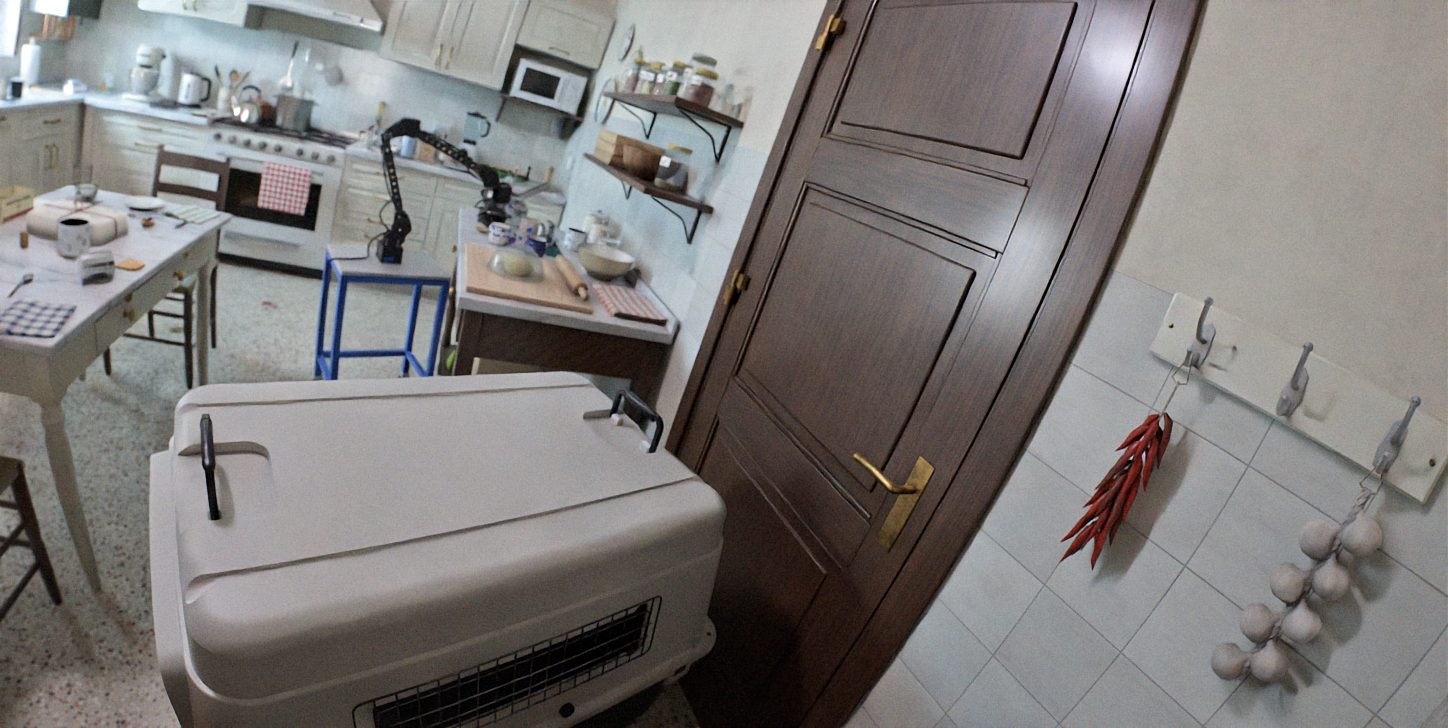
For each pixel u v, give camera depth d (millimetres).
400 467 796
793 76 1519
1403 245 393
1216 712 486
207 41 2555
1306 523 432
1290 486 482
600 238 2310
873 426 1095
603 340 1802
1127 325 695
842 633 1055
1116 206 712
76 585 867
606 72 3430
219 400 723
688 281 1872
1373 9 399
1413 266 383
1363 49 418
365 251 2027
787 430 1321
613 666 920
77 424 1267
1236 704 469
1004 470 818
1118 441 683
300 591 519
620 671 941
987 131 948
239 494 609
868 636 981
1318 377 463
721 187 1779
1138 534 634
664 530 932
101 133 2059
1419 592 331
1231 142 580
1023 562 771
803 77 1450
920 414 1010
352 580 571
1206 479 572
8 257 777
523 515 818
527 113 3804
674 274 1975
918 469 973
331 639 510
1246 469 531
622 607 886
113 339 971
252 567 511
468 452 906
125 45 2257
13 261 778
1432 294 363
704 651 1120
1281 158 522
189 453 616
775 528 1300
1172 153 653
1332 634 401
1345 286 452
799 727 1099
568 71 3801
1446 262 350
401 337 2915
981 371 898
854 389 1156
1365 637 369
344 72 3105
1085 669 649
